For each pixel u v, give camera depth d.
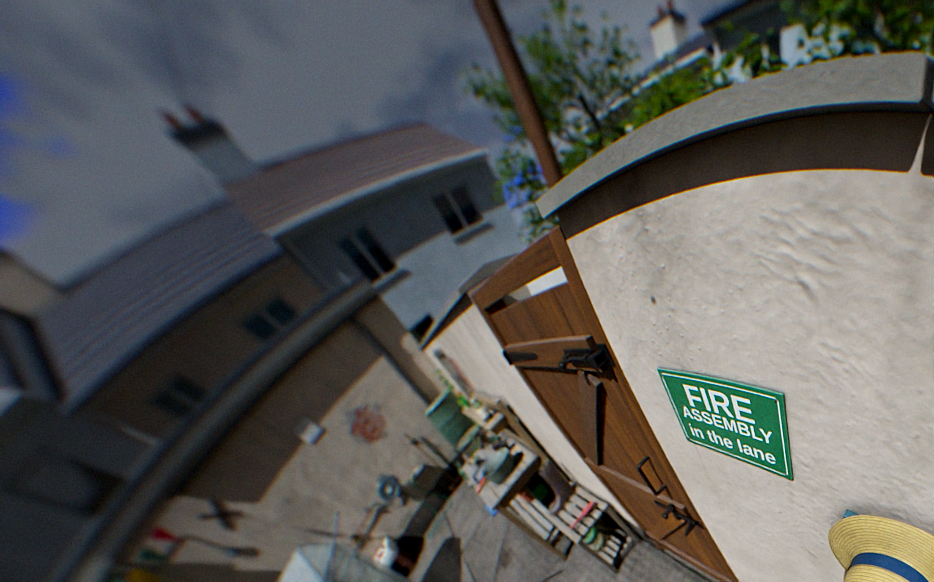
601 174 0.113
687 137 0.088
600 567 2.132
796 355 0.342
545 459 1.612
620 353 0.466
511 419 1.230
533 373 0.720
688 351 0.405
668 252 0.244
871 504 0.541
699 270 0.264
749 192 0.158
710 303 0.309
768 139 0.101
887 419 0.369
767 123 0.086
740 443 0.562
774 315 0.299
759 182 0.146
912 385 0.308
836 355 0.318
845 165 0.117
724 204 0.174
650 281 0.293
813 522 0.703
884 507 0.529
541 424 1.152
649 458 0.879
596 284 0.312
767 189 0.153
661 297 0.318
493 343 0.603
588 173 0.108
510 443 1.631
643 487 1.129
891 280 0.211
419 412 1.652
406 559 2.010
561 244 0.229
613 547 2.132
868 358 0.304
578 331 0.453
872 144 0.093
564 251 0.244
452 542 2.303
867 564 0.570
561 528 1.696
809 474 0.556
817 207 0.163
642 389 0.550
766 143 0.105
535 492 1.732
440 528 2.419
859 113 0.069
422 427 1.794
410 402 1.458
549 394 0.816
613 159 0.098
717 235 0.213
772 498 0.702
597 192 0.149
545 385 0.764
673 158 0.118
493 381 0.967
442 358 1.126
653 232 0.215
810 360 0.341
